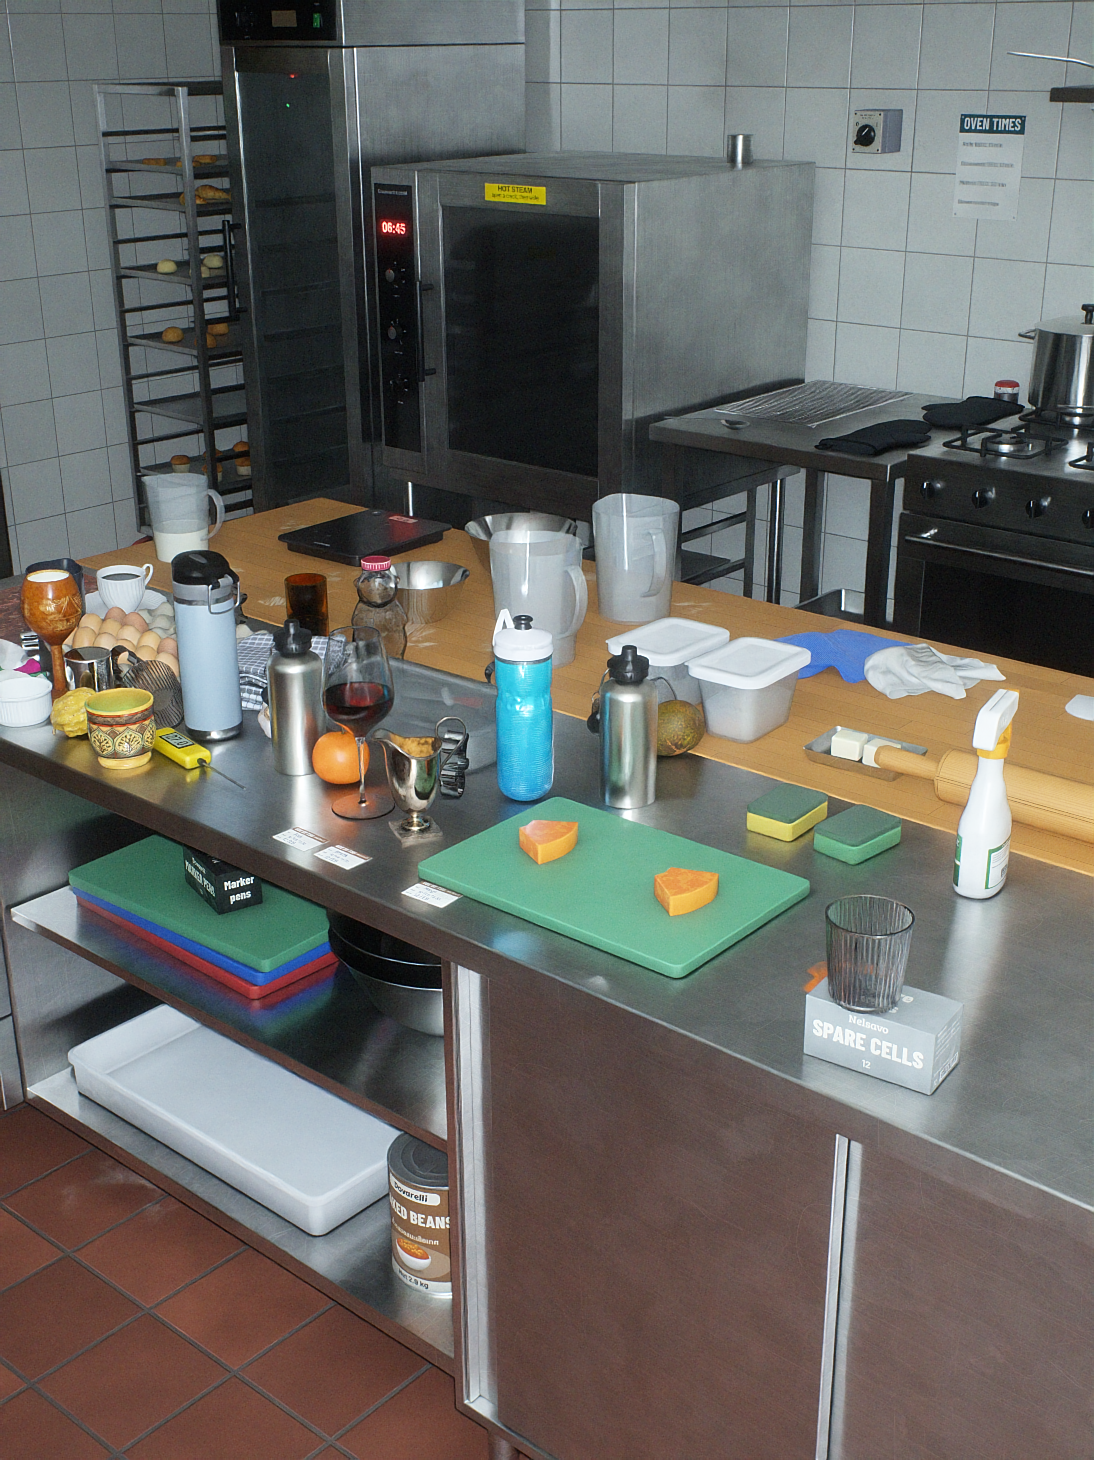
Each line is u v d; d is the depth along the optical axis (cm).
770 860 207.2
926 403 454.0
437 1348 227.4
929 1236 165.4
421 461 482.6
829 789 226.3
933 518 389.3
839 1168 167.9
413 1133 218.4
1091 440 399.8
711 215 438.6
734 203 444.6
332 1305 261.8
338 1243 247.1
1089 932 190.4
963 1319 165.6
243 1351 253.0
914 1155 157.3
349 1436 237.7
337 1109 277.0
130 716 230.8
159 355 625.3
